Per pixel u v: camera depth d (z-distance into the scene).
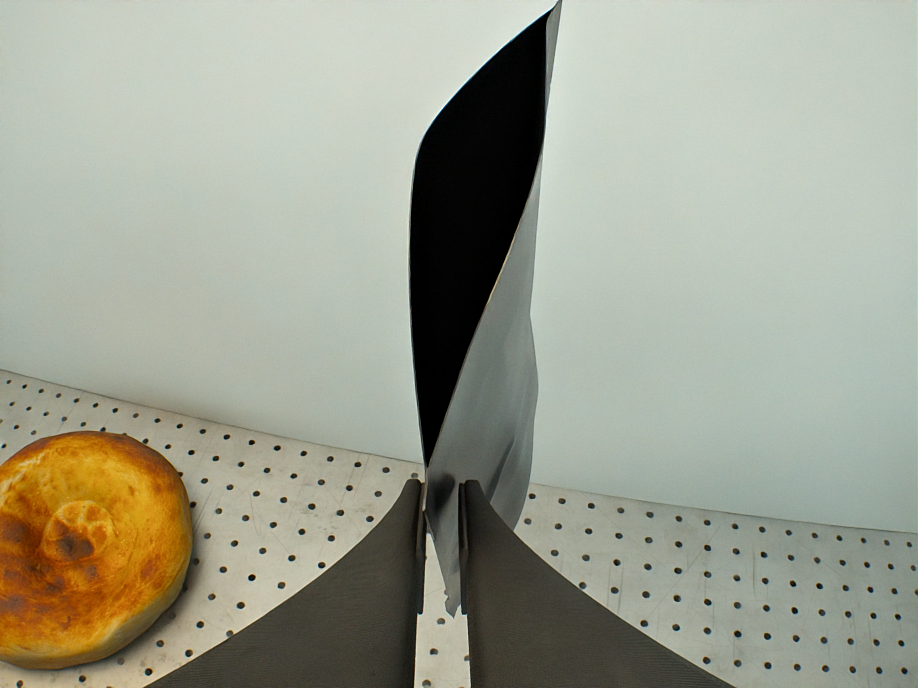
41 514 0.497
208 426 0.610
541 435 0.541
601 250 0.414
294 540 0.534
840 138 0.333
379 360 0.515
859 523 0.553
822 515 0.553
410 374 0.519
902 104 0.311
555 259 0.425
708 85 0.331
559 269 0.429
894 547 0.543
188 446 0.592
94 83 0.387
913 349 0.416
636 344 0.460
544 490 0.582
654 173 0.372
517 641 0.094
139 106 0.395
